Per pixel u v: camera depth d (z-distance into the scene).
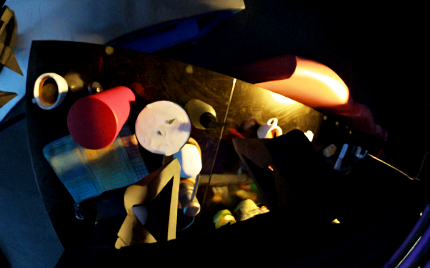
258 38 1.110
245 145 0.096
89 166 0.288
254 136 0.475
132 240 0.054
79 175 0.281
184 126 0.237
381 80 2.507
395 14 0.761
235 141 0.123
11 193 0.559
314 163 0.054
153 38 0.659
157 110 0.211
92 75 0.246
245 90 0.406
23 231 0.647
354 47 1.742
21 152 0.597
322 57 1.488
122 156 0.316
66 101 0.235
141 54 0.275
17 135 0.554
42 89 0.174
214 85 0.366
